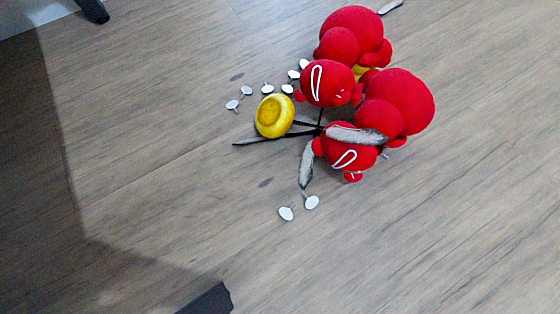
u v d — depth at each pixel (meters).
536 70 0.377
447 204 0.301
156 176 0.330
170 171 0.333
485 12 0.431
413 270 0.273
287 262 0.281
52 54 0.431
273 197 0.313
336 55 0.291
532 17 0.422
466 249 0.280
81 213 0.314
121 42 0.436
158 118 0.368
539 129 0.336
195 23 0.449
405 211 0.299
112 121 0.369
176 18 0.456
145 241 0.297
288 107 0.301
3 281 0.285
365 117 0.260
